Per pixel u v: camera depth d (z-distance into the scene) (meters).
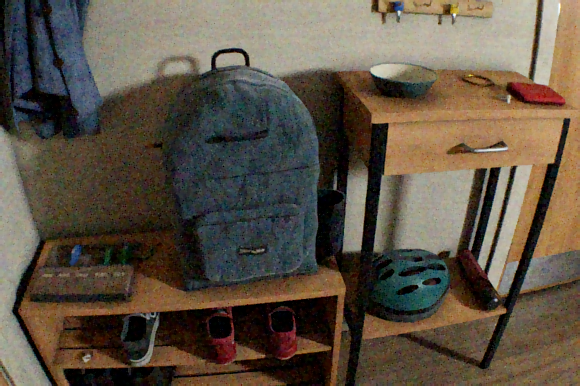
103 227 1.193
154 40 0.972
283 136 0.858
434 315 1.184
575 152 1.288
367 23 1.016
